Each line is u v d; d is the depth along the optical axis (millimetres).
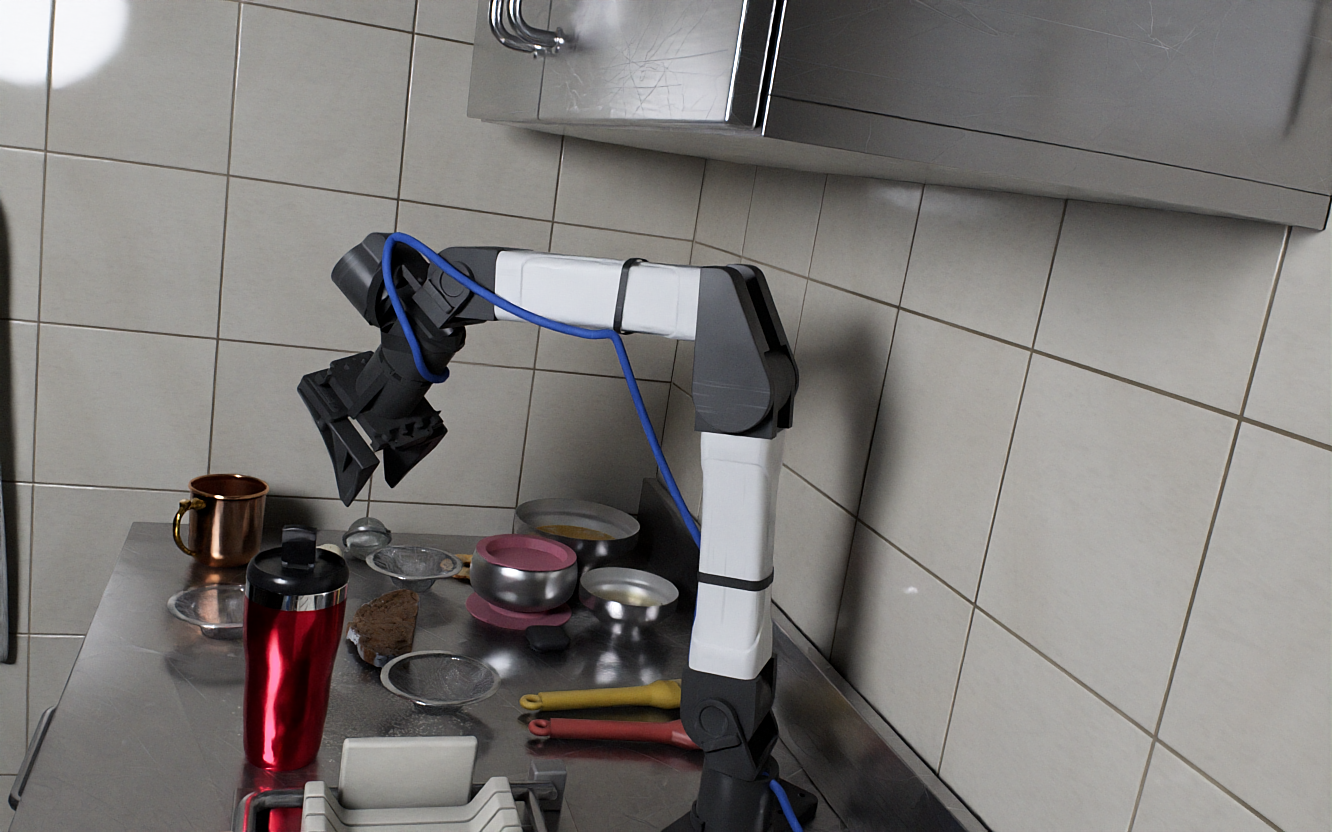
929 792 879
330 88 1408
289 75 1392
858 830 977
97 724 977
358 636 1179
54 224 1360
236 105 1384
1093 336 786
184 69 1358
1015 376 865
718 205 1506
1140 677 720
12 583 1448
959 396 933
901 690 984
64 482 1436
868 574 1051
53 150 1341
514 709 1111
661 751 1075
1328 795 584
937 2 520
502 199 1499
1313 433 612
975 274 926
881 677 1017
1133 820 717
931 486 962
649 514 1586
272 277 1444
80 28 1317
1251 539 646
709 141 702
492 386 1558
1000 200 902
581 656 1249
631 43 667
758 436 861
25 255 1360
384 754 858
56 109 1331
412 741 864
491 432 1574
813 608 1152
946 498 939
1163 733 698
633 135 846
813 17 505
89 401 1421
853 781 991
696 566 1393
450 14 1426
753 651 895
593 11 764
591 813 957
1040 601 817
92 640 1122
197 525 1322
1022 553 841
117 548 1474
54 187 1351
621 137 978
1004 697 848
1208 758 663
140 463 1456
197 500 1306
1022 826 818
